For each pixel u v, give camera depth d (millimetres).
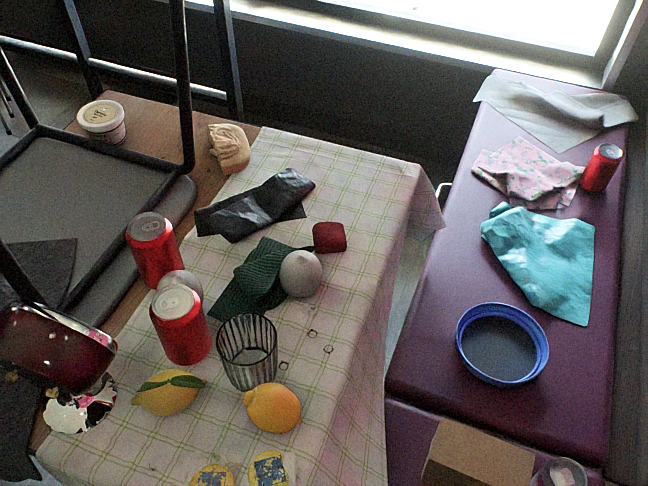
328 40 1970
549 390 1063
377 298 882
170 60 2314
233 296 856
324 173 1044
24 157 1035
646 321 1194
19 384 748
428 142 2123
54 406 737
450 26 1880
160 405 698
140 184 994
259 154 1075
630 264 1334
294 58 2079
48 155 1040
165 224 790
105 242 906
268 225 957
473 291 1210
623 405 1103
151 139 1101
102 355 633
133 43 2321
